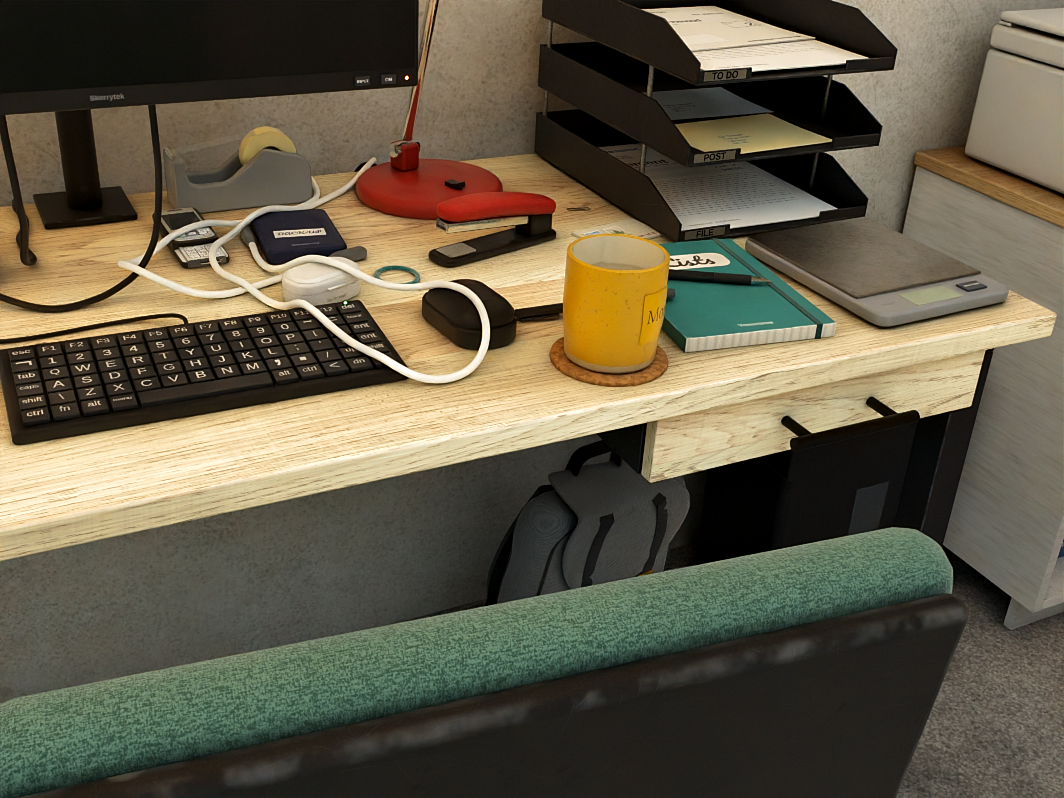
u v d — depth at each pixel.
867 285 1.134
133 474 0.820
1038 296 1.697
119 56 0.959
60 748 0.394
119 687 0.415
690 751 0.483
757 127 1.336
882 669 0.499
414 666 0.436
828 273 1.155
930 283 1.152
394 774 0.426
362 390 0.941
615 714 0.451
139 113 1.316
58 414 0.856
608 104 1.319
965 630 1.876
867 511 1.785
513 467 1.787
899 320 1.091
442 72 1.454
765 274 1.158
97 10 0.937
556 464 1.823
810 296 1.152
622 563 1.555
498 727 0.432
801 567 0.496
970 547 1.901
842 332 1.083
